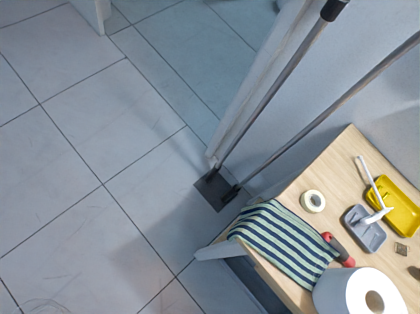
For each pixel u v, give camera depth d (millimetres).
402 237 708
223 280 1398
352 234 685
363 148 788
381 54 643
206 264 1410
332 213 695
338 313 533
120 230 1393
